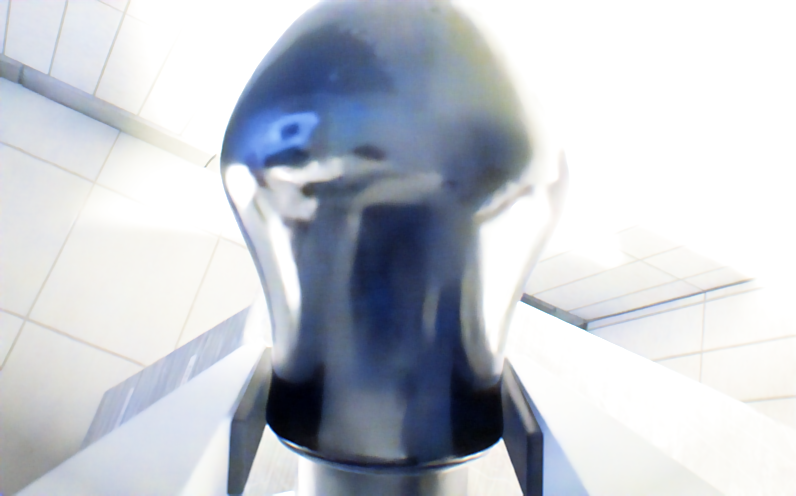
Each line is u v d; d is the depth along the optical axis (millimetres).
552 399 112
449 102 105
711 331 1138
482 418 112
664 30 773
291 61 113
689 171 950
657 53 802
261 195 108
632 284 1234
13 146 1235
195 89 1132
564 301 1360
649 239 1107
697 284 1174
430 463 106
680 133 896
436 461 106
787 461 479
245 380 116
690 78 818
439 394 108
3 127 1240
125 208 1258
